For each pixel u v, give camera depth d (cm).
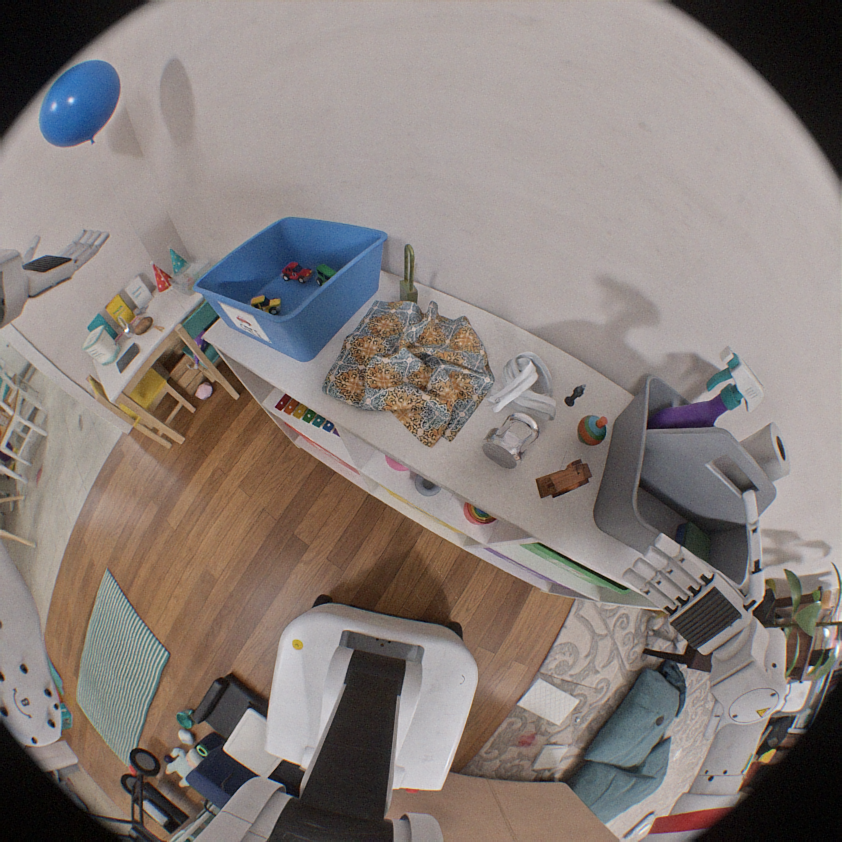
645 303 33.2
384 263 59.5
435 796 37.4
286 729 41.5
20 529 71.4
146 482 104.4
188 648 74.1
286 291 55.8
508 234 39.2
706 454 24.0
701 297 24.9
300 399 44.6
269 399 80.6
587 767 43.4
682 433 25.4
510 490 38.9
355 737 24.5
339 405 44.1
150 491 102.7
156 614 78.1
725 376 19.8
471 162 30.9
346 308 47.9
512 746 60.6
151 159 47.2
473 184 34.3
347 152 37.0
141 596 80.3
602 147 18.7
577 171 23.9
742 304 19.5
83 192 31.8
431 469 40.1
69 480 98.8
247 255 47.7
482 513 62.5
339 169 41.2
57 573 70.4
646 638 76.1
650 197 20.1
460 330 48.2
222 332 51.5
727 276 19.0
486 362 48.0
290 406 76.8
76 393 74.4
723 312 23.2
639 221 24.0
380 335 50.1
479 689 75.3
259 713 60.5
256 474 109.5
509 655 81.1
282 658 51.3
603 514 33.6
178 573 88.4
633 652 74.2
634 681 67.0
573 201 28.2
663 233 22.7
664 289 29.0
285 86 24.1
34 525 78.1
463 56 14.8
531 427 30.4
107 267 65.2
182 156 45.3
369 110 27.6
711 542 31.1
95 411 88.9
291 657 51.6
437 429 40.4
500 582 93.8
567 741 58.0
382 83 22.2
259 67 19.0
